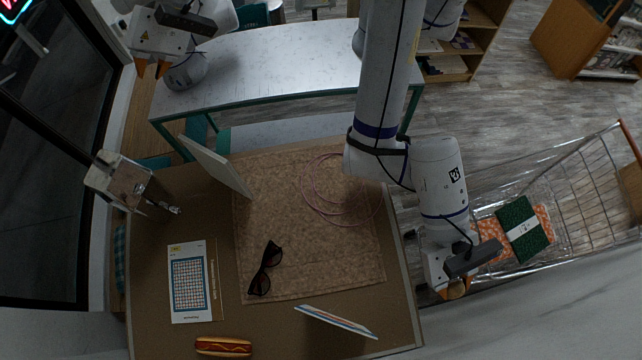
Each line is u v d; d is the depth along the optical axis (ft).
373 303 2.132
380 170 2.011
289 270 2.239
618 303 1.165
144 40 1.407
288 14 8.273
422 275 5.296
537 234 3.659
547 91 6.914
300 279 2.211
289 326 2.093
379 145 1.887
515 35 7.853
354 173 2.094
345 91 3.214
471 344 1.662
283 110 6.798
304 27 3.584
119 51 5.150
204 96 3.203
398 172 1.989
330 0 5.063
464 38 6.036
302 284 2.196
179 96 3.235
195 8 2.549
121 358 2.877
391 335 2.034
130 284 2.231
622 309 1.049
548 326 1.398
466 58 6.723
